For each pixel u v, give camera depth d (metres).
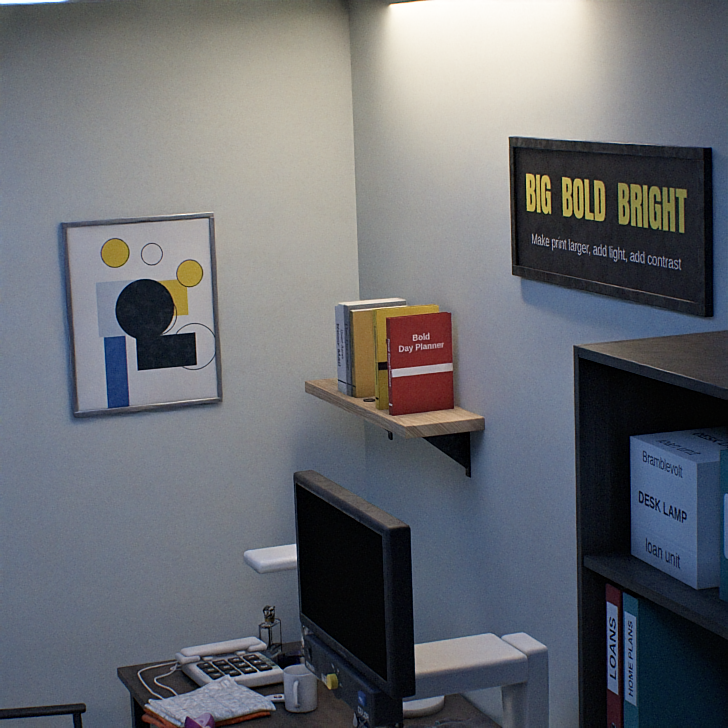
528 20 3.821
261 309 4.836
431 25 4.304
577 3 3.610
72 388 4.670
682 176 3.272
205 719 4.195
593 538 3.019
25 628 4.725
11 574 4.692
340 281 4.904
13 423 4.641
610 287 3.554
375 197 4.750
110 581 4.790
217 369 4.801
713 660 2.952
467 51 4.126
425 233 4.455
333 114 4.833
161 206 4.702
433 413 4.288
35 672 4.750
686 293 3.297
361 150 4.815
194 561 4.865
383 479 4.882
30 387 4.644
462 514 4.396
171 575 4.848
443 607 4.563
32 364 4.638
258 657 4.643
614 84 3.500
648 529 2.941
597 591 3.035
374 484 4.950
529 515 4.040
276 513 4.930
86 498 4.736
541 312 3.892
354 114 4.840
